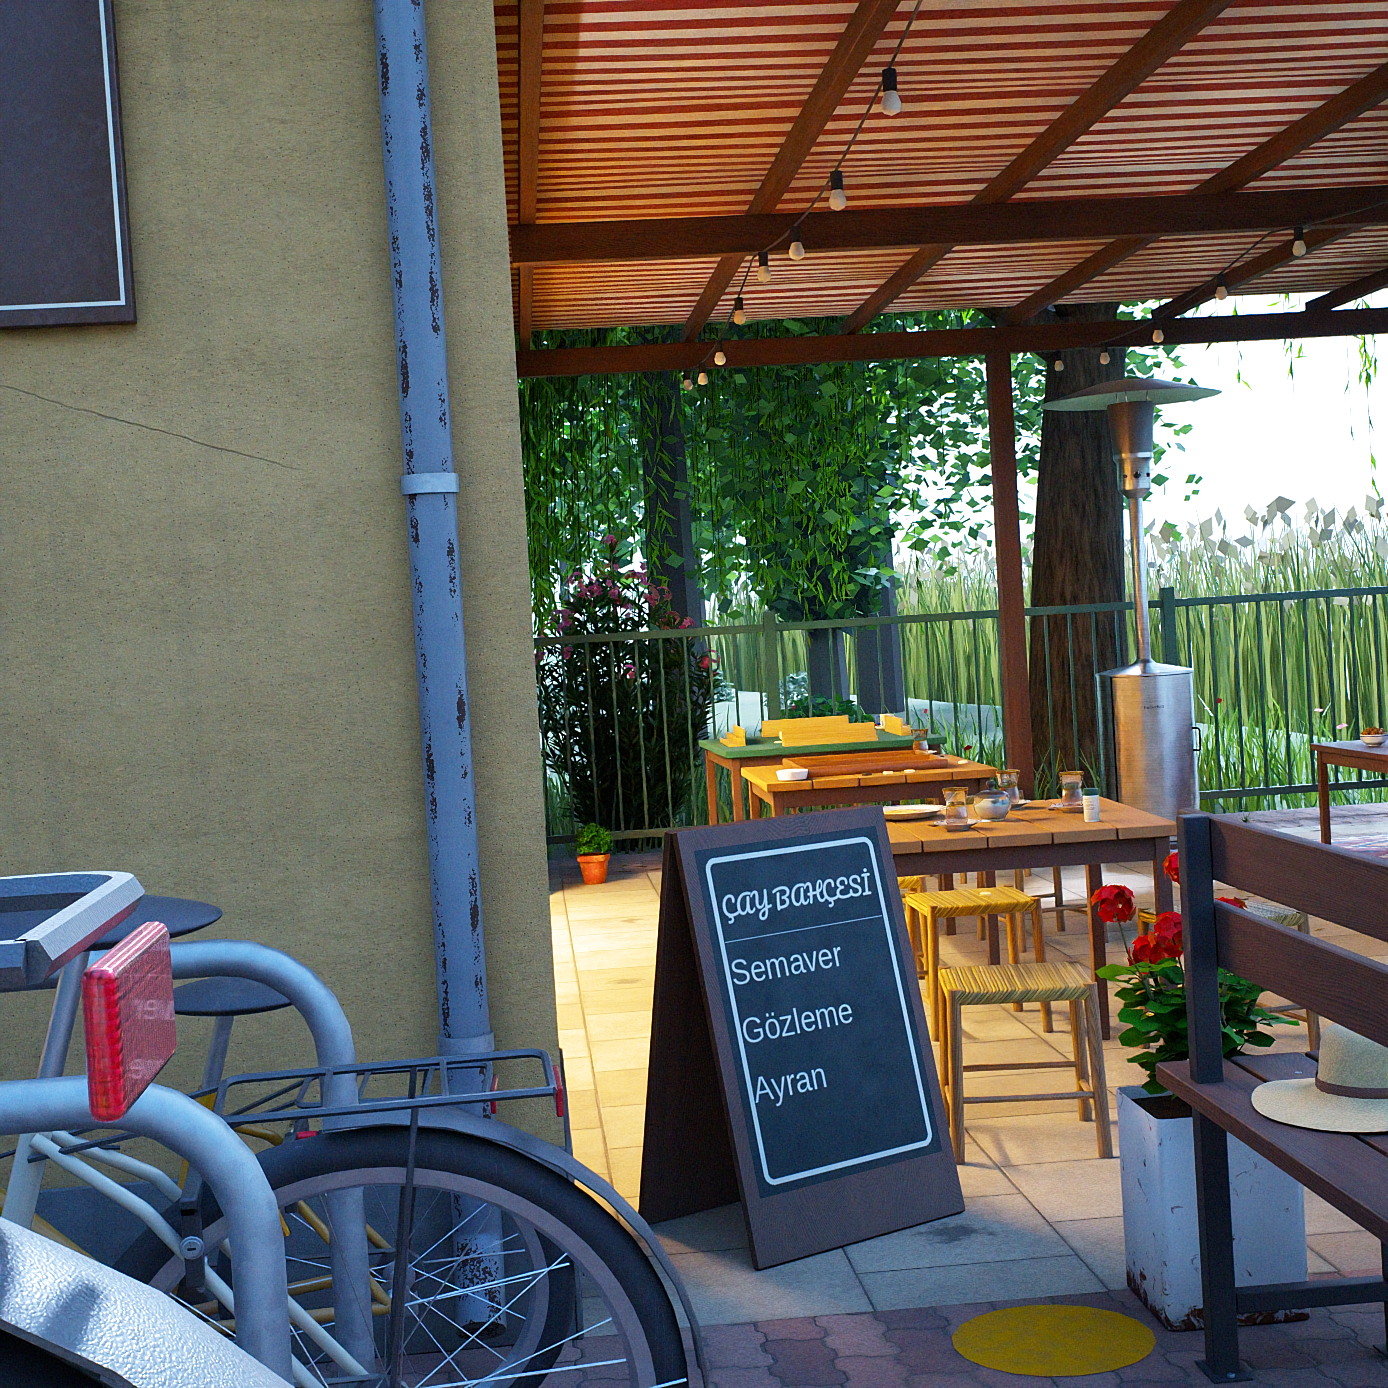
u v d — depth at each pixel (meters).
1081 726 11.457
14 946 0.409
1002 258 8.122
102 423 3.295
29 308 3.251
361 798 3.346
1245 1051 5.194
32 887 0.525
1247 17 4.940
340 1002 3.352
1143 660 9.311
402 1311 2.119
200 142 3.296
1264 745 10.285
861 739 8.274
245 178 3.304
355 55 3.313
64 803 3.306
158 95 3.289
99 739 3.308
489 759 3.362
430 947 3.362
